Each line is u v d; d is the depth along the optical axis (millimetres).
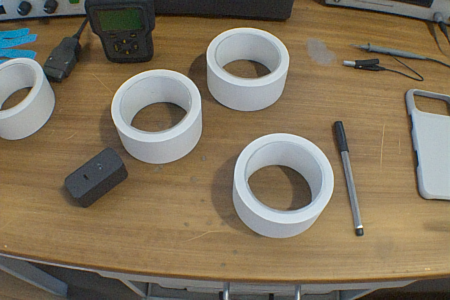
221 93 469
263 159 427
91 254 385
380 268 386
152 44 493
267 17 575
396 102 501
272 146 408
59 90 494
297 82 510
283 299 776
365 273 383
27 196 414
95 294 1054
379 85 514
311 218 367
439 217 416
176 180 433
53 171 432
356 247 398
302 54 537
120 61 512
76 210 409
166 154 426
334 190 432
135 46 481
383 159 454
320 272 384
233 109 484
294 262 389
